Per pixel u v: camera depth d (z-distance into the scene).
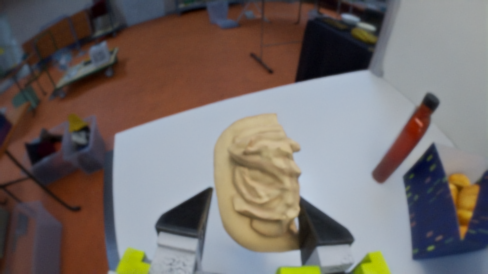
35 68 2.939
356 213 0.335
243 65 2.232
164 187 0.364
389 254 0.272
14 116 0.539
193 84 1.961
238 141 0.152
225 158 0.167
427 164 0.298
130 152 0.417
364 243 0.293
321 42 1.202
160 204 0.339
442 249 0.198
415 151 0.437
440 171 0.254
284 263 0.278
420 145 0.452
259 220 0.149
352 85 0.629
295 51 2.558
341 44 1.055
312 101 0.555
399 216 0.322
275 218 0.137
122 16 3.674
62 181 1.109
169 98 1.805
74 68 2.018
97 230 0.921
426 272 0.231
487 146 0.331
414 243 0.268
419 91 0.549
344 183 0.380
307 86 0.606
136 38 3.156
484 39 0.257
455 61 0.379
